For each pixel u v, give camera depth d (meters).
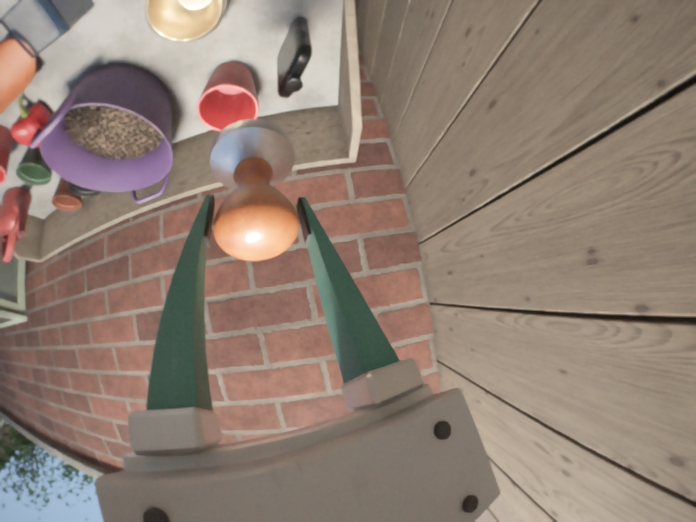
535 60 0.090
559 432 0.127
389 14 0.252
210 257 0.402
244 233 0.094
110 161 0.273
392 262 0.432
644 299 0.065
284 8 0.175
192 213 0.405
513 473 0.176
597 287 0.101
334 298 0.087
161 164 0.325
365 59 0.452
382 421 0.060
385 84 0.387
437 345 0.407
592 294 0.106
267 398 0.390
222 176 0.125
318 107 0.414
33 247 0.278
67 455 0.257
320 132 0.409
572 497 0.084
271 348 0.400
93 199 0.347
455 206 0.277
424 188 0.354
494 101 0.153
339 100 0.384
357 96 0.284
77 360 0.334
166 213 0.399
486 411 0.250
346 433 0.058
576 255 0.118
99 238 0.373
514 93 0.127
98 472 0.277
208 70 0.244
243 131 0.103
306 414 0.394
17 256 0.212
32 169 0.142
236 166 0.115
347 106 0.322
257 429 0.382
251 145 0.110
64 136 0.146
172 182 0.374
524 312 0.185
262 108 0.381
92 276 0.364
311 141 0.406
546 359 0.153
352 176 0.440
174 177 0.375
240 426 0.379
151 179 0.335
